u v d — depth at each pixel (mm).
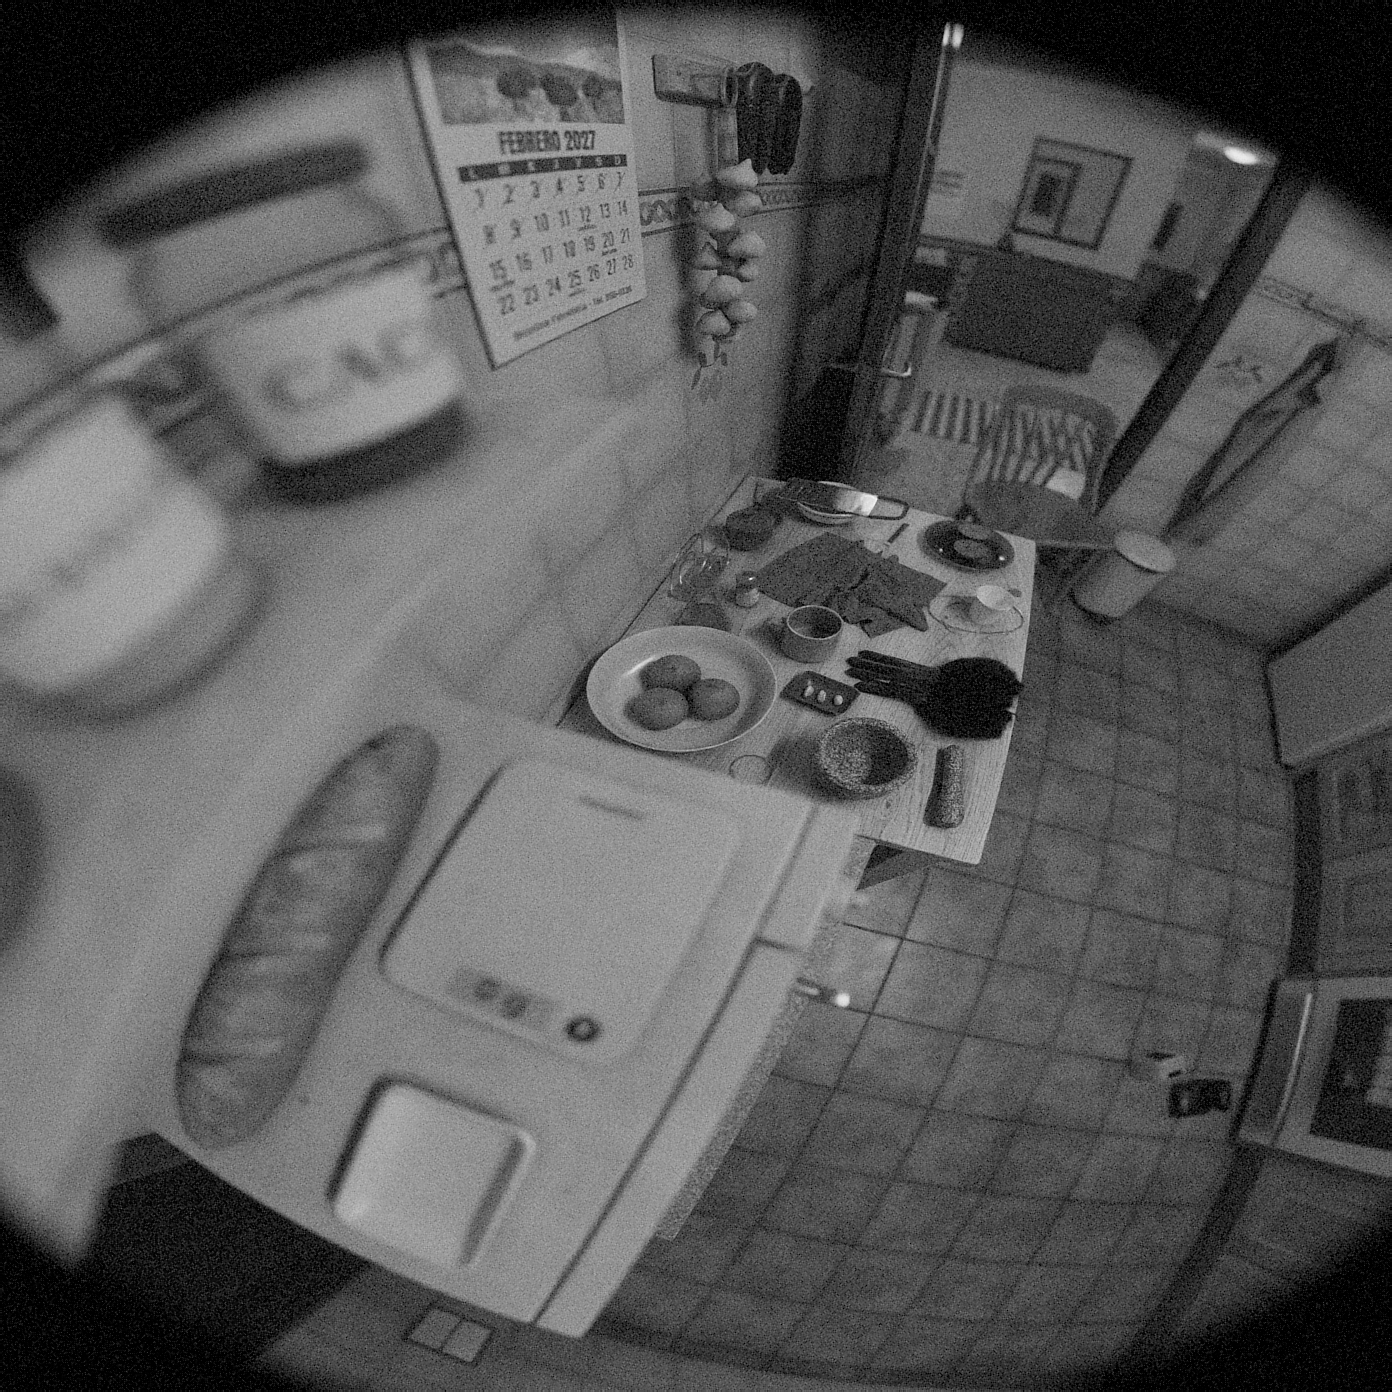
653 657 860
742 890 325
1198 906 1329
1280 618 1709
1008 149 1791
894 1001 1253
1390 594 1142
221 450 216
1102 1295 721
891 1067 1164
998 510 1555
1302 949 1186
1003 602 903
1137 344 4027
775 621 850
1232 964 1226
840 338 1345
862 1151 1048
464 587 170
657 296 501
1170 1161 937
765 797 356
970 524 1025
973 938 1329
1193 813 1483
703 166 392
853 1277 846
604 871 314
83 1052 81
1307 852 1350
